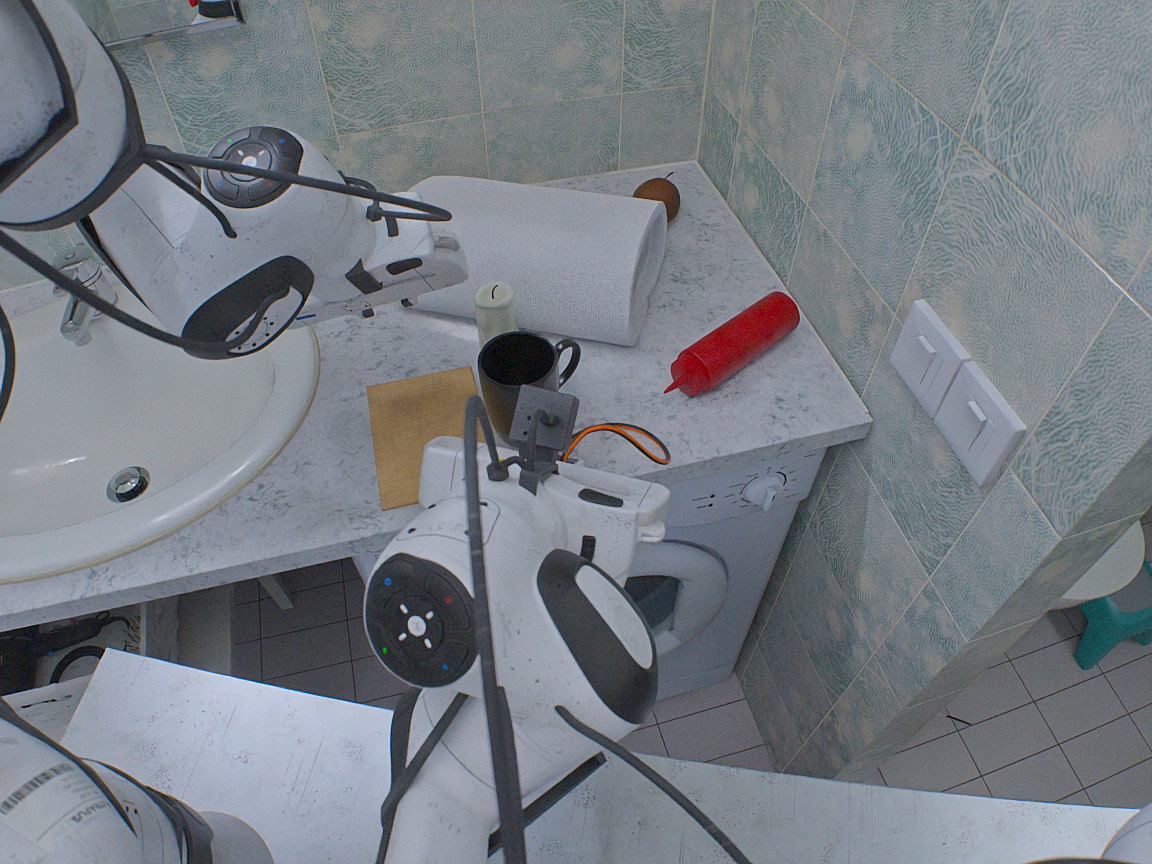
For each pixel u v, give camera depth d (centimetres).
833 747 115.3
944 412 70.9
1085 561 67.2
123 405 100.5
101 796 32.4
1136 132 45.0
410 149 105.6
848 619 102.2
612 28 99.8
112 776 41.9
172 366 100.0
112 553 73.8
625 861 60.4
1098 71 46.5
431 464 58.3
